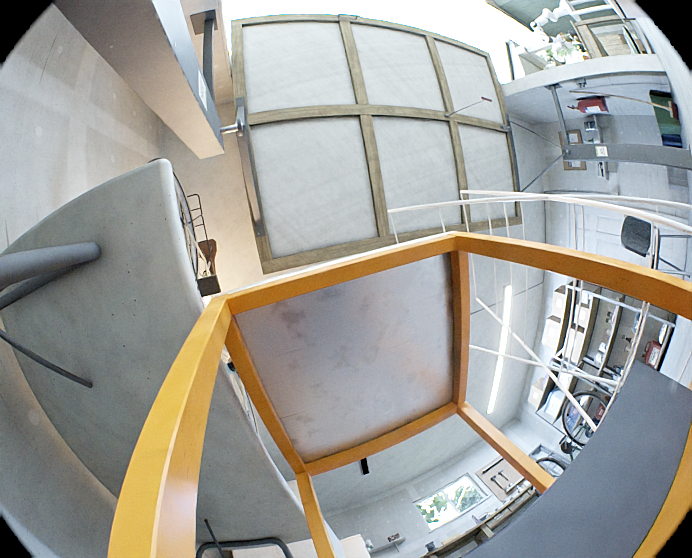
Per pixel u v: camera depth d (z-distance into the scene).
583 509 0.057
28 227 0.303
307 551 0.709
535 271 3.295
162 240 0.315
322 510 3.313
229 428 0.426
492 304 3.096
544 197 0.528
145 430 0.109
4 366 0.163
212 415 0.408
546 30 1.425
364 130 1.604
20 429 0.148
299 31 1.247
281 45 1.258
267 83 1.340
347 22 1.279
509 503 2.251
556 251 0.259
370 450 0.546
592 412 2.483
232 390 0.420
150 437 0.104
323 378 0.483
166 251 0.321
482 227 2.136
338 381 0.496
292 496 0.542
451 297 0.530
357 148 1.663
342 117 1.567
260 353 0.431
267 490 0.502
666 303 0.106
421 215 1.951
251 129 1.415
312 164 1.606
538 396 3.384
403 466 3.514
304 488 0.460
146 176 0.280
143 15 0.104
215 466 0.439
